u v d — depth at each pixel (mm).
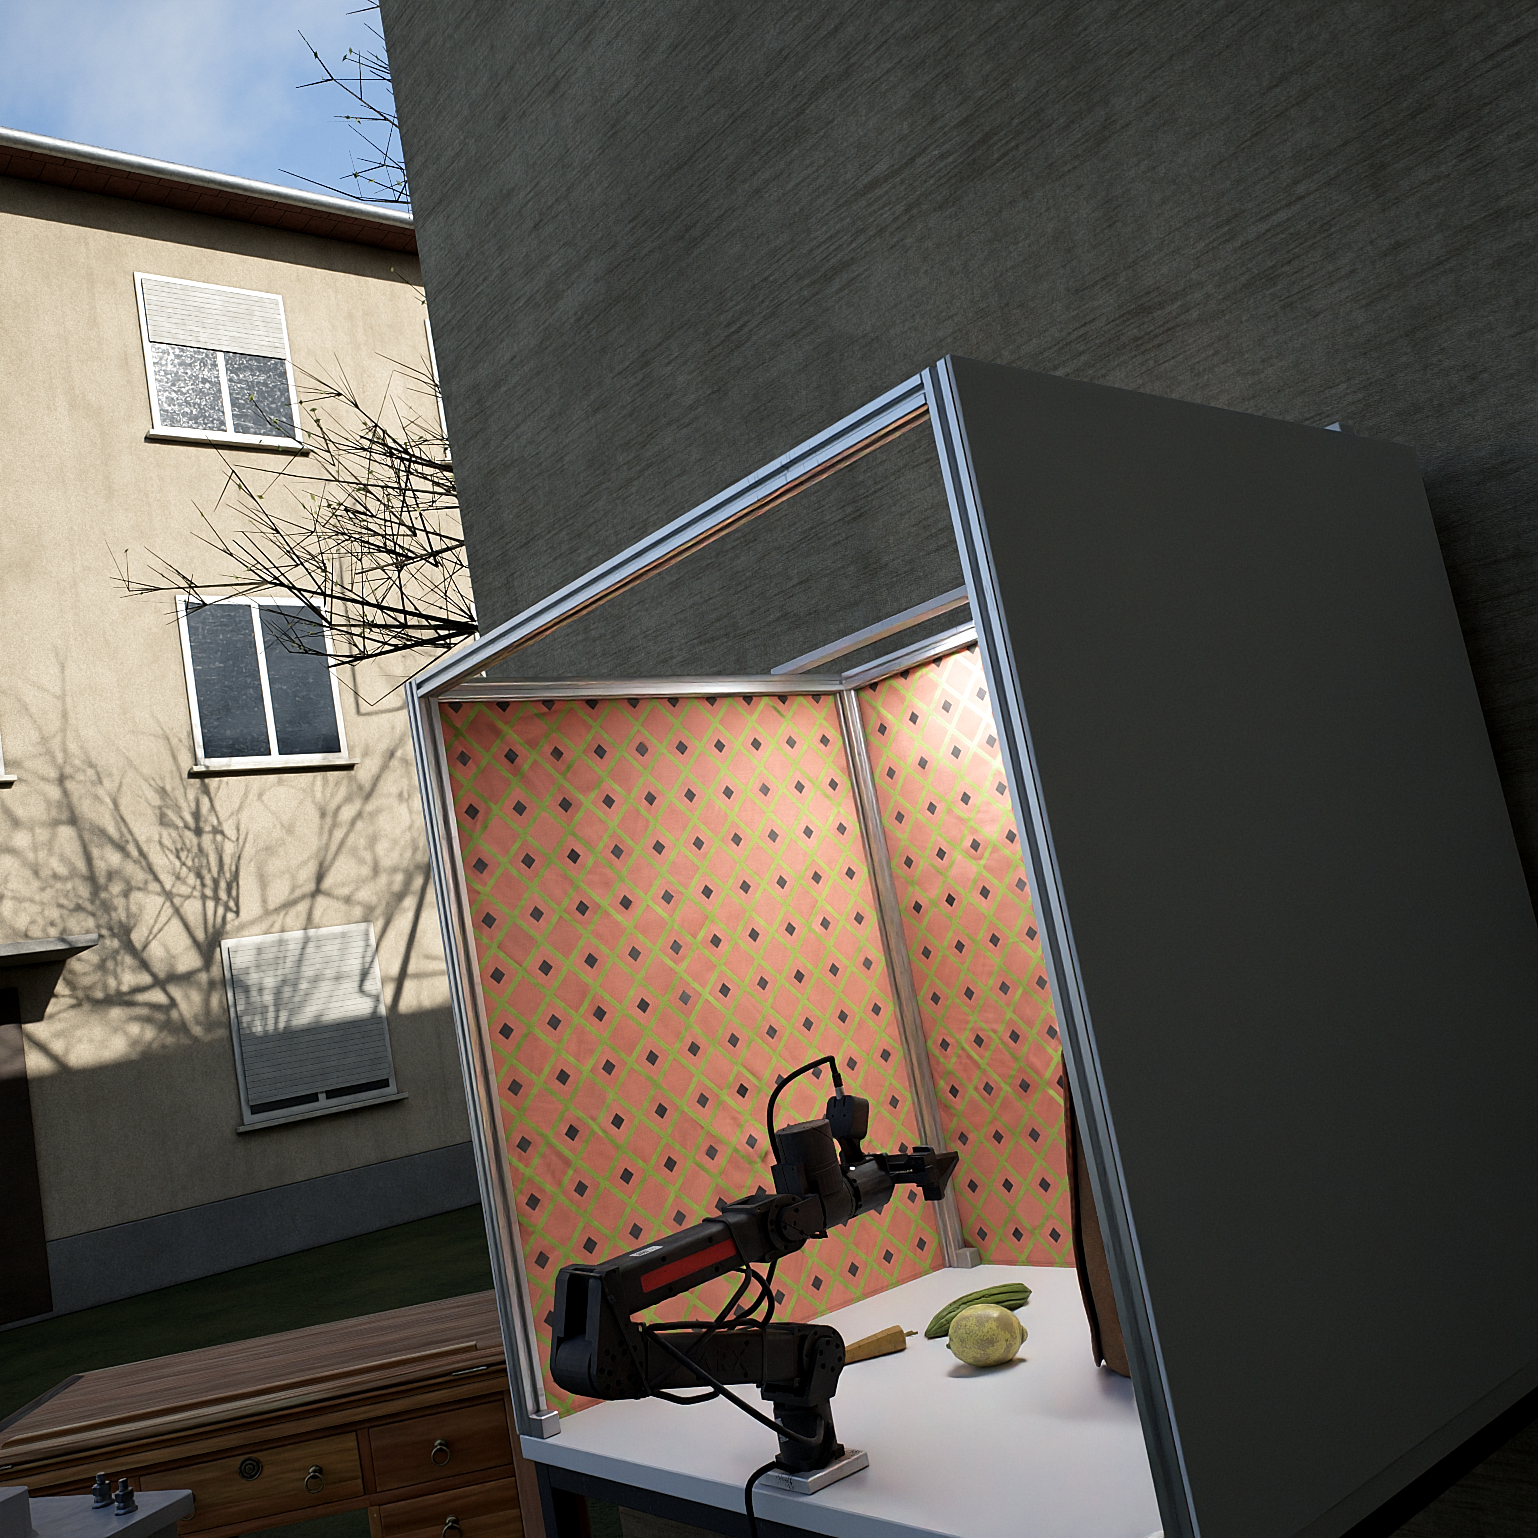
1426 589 1734
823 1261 2278
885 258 2550
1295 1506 1202
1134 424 1416
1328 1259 1308
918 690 2453
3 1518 1795
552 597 1751
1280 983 1358
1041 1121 2297
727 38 2842
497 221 3519
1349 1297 1315
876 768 2537
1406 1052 1470
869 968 2477
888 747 2513
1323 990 1401
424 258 3801
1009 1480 1430
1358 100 1895
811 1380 1530
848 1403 1779
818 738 2523
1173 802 1316
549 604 1758
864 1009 2449
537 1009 2064
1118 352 2194
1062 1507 1339
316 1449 2657
